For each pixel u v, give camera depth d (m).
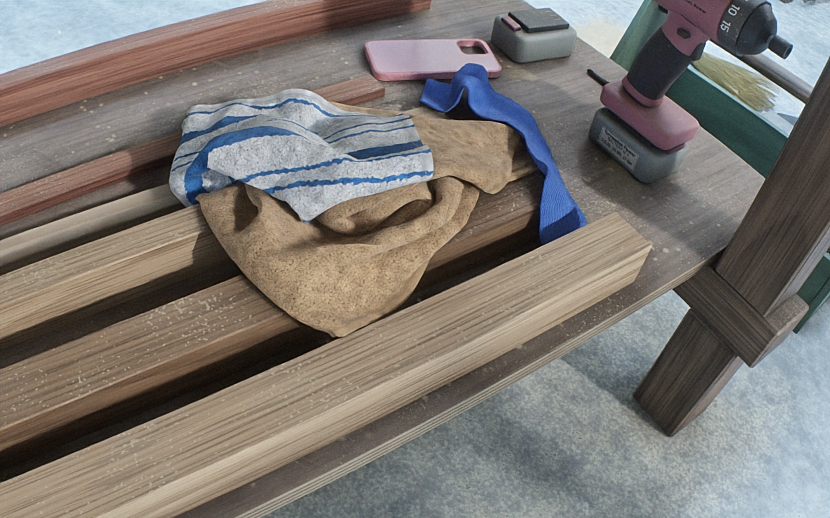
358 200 0.489
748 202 0.645
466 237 0.518
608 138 0.664
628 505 0.669
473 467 0.695
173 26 0.712
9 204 0.559
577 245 0.519
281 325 0.466
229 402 0.409
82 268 0.473
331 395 0.417
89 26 1.267
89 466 0.372
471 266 0.553
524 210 0.542
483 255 0.552
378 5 0.817
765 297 0.552
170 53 0.709
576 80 0.772
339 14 0.796
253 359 0.476
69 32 1.250
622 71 0.798
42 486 0.360
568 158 0.667
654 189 0.645
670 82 0.604
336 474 0.439
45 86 0.651
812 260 0.522
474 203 0.533
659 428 0.734
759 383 0.781
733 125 1.017
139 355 0.427
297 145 0.493
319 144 0.494
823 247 0.517
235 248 0.468
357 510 0.656
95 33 1.248
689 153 0.692
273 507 0.423
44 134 0.646
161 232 0.501
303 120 0.598
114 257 0.482
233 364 0.467
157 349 0.431
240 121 0.582
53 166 0.614
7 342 0.469
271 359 0.486
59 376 0.411
